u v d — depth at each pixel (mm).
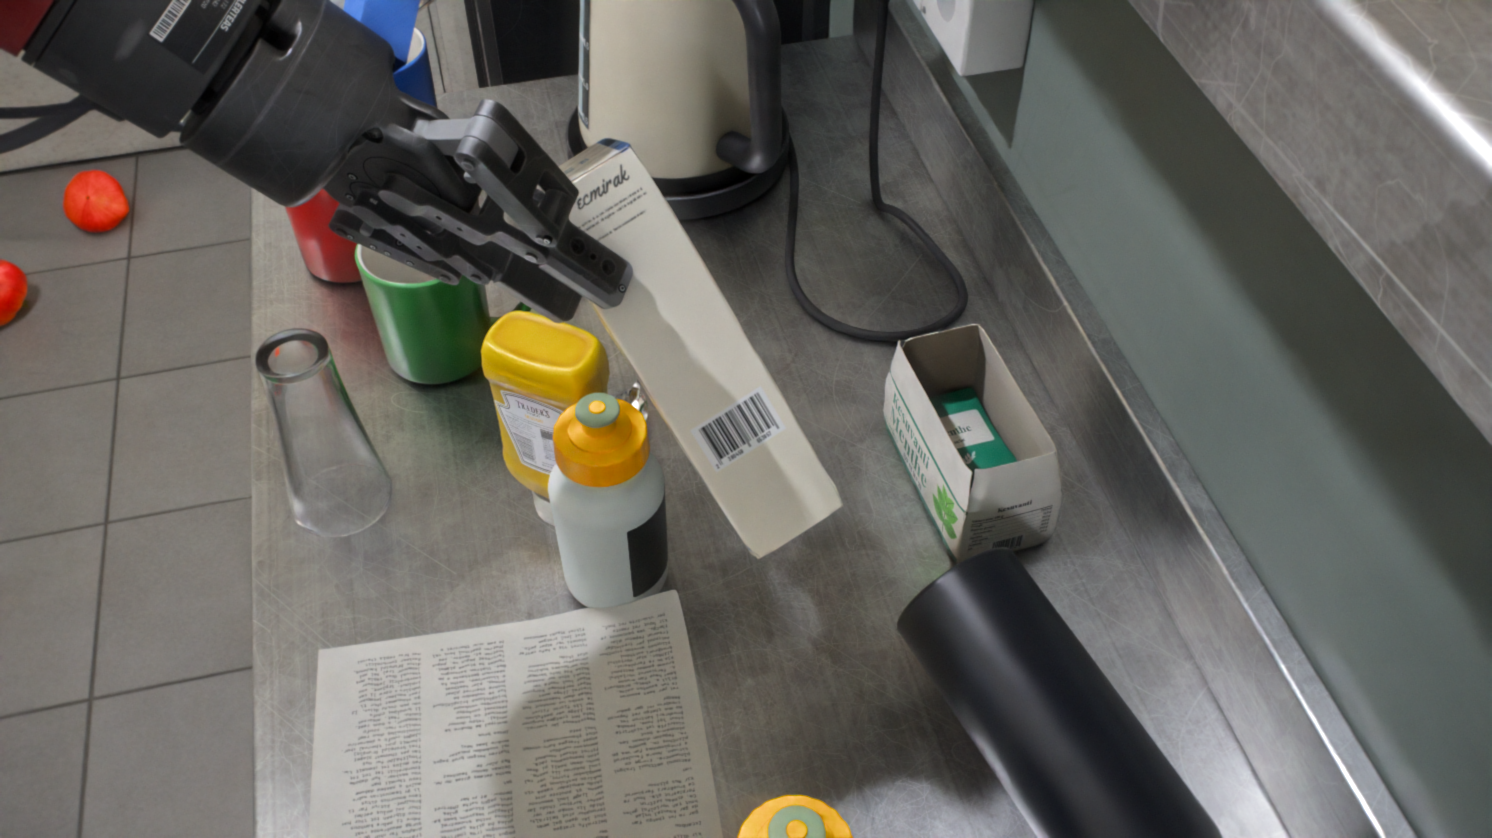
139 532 2002
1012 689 683
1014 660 687
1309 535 683
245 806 1710
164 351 2255
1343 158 180
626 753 757
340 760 756
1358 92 174
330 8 500
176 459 2097
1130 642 803
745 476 613
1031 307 938
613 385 947
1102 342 857
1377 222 175
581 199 571
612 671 793
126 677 1837
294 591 833
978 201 1001
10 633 1886
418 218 552
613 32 982
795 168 1097
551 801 738
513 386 774
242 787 1727
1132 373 839
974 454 875
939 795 739
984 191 986
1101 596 825
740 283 1016
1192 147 725
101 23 450
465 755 757
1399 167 169
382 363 964
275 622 818
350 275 1011
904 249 1040
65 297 2346
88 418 2156
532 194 513
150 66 462
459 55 2603
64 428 2142
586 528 748
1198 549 763
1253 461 723
